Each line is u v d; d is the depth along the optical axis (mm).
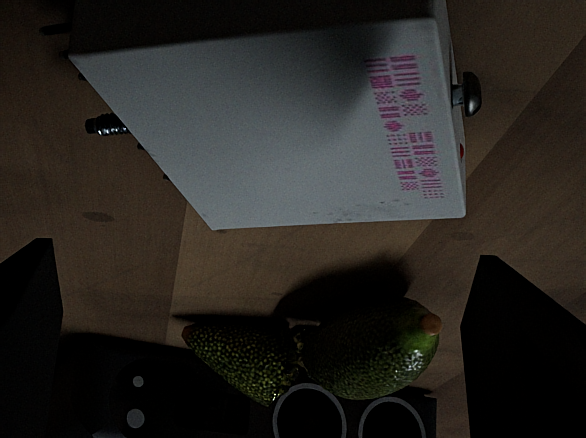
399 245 172
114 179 152
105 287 210
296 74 94
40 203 164
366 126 104
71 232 178
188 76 96
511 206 150
